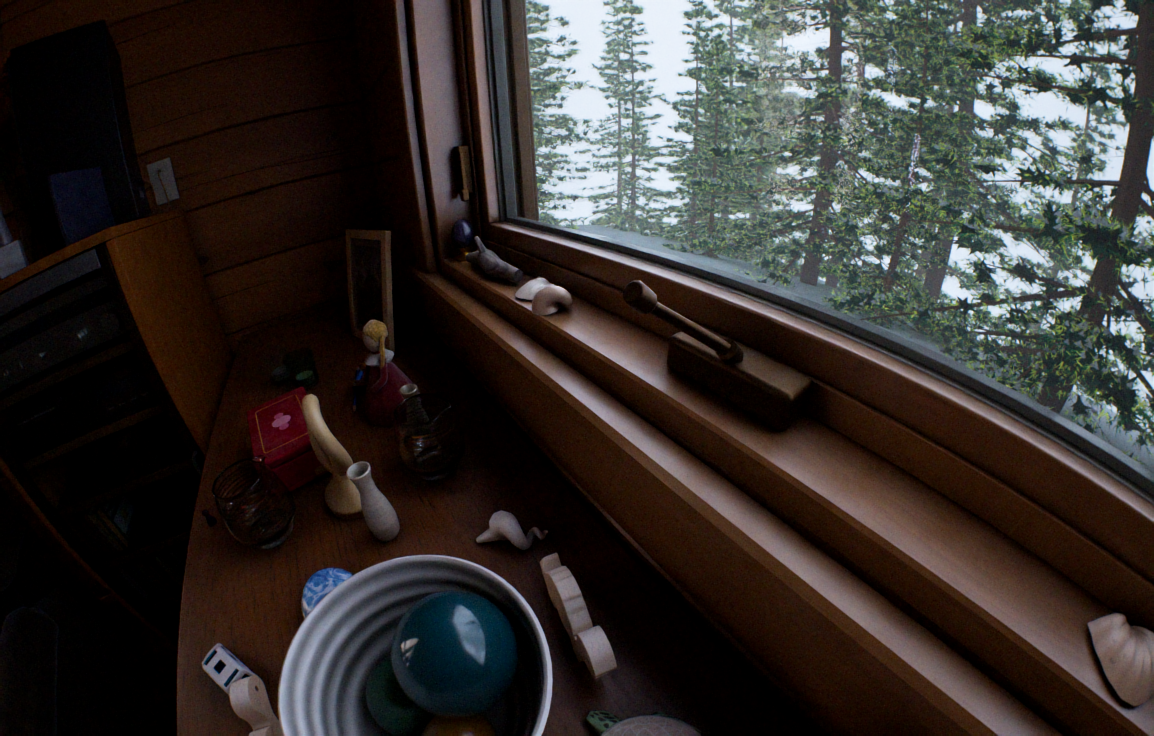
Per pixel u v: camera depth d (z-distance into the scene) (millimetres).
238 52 672
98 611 717
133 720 563
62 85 313
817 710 213
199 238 822
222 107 716
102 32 326
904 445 192
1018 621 98
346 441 563
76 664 486
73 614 579
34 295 347
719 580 256
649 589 350
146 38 510
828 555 187
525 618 232
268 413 518
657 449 273
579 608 292
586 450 375
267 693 250
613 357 334
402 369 744
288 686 179
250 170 831
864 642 141
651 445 277
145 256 527
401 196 790
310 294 1070
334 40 795
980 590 119
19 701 251
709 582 267
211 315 865
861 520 172
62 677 413
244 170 822
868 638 141
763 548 196
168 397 564
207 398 710
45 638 419
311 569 372
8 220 446
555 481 483
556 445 433
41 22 294
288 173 894
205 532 400
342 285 1115
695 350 280
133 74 534
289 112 823
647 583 356
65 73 307
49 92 298
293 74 779
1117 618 62
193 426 611
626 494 335
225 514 341
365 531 420
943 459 170
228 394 699
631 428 294
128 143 520
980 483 151
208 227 826
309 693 194
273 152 846
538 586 362
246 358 842
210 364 781
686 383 295
